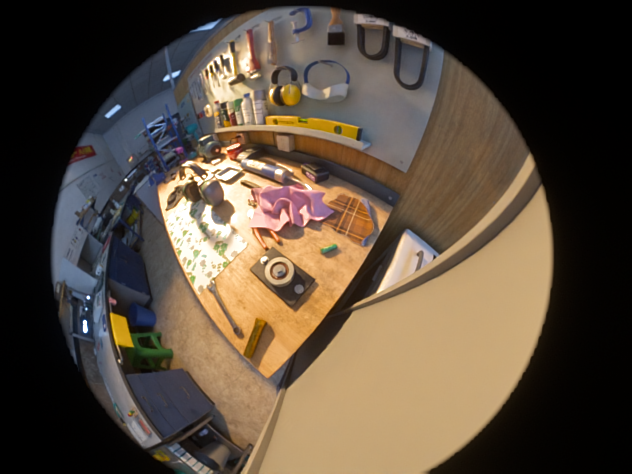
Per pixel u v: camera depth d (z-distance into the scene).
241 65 0.198
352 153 0.443
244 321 0.304
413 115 0.177
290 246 0.398
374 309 0.215
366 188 0.512
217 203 0.467
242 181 0.531
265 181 0.556
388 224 0.578
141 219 1.880
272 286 0.336
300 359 0.450
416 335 0.078
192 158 0.883
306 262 0.375
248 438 0.468
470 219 0.248
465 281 0.055
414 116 0.177
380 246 0.713
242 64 0.192
